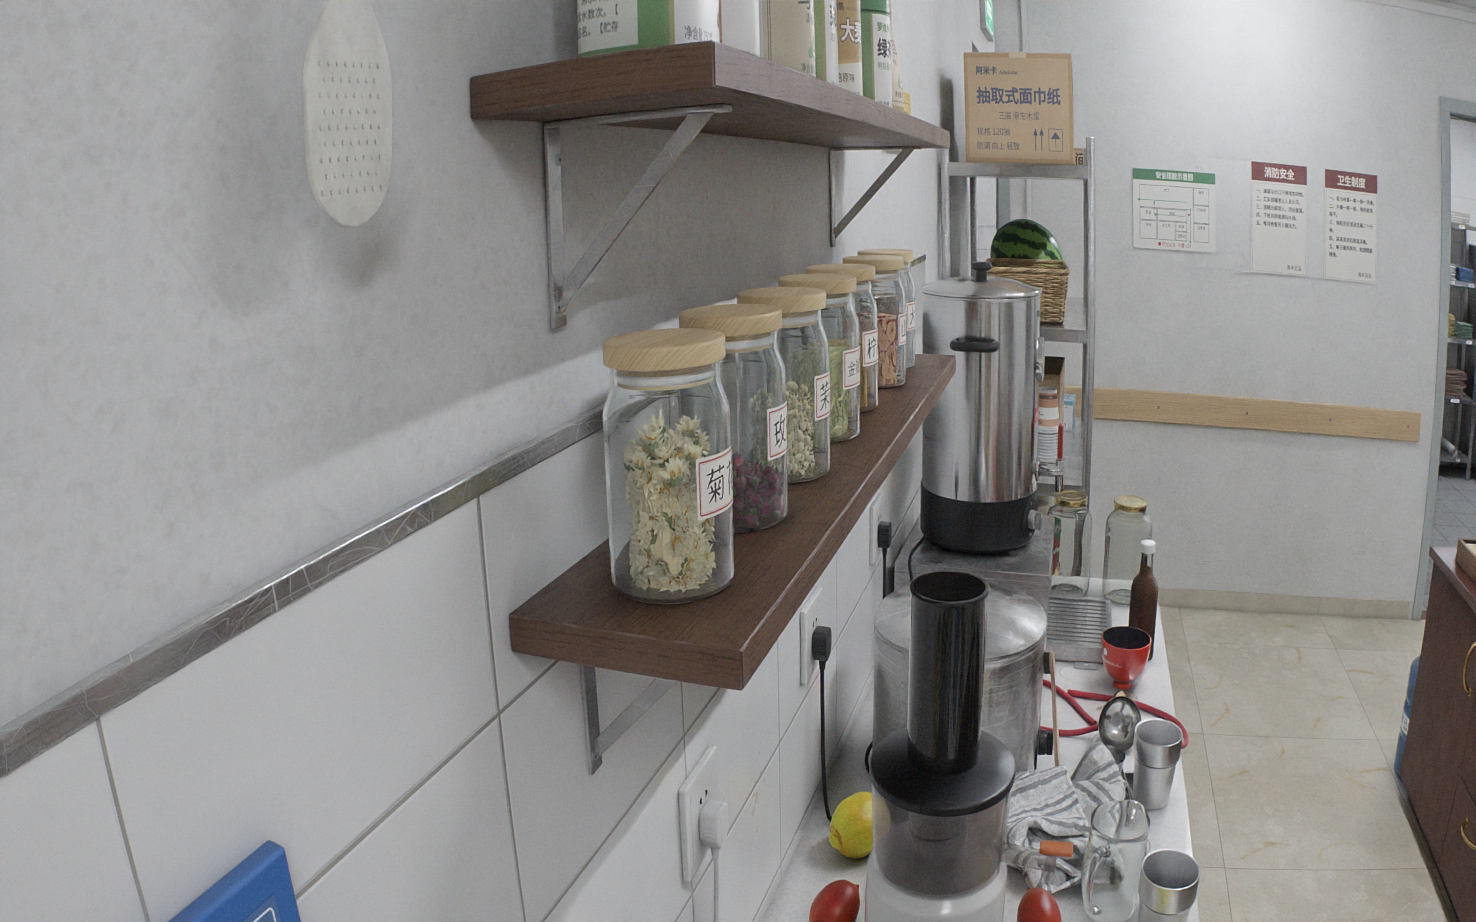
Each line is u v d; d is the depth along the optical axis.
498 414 0.620
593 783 0.746
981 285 1.769
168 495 0.363
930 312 1.817
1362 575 3.985
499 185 0.605
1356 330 3.812
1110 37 4.013
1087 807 1.281
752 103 0.615
